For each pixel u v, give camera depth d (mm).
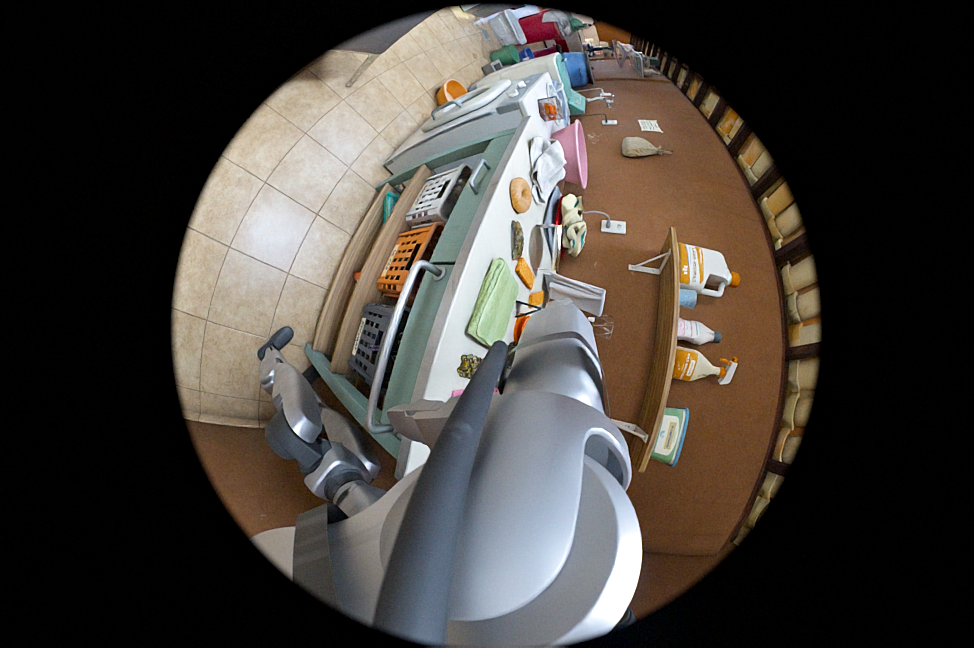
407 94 710
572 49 1307
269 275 521
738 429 392
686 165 680
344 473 273
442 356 329
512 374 80
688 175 670
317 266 709
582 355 72
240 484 202
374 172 799
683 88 727
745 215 488
